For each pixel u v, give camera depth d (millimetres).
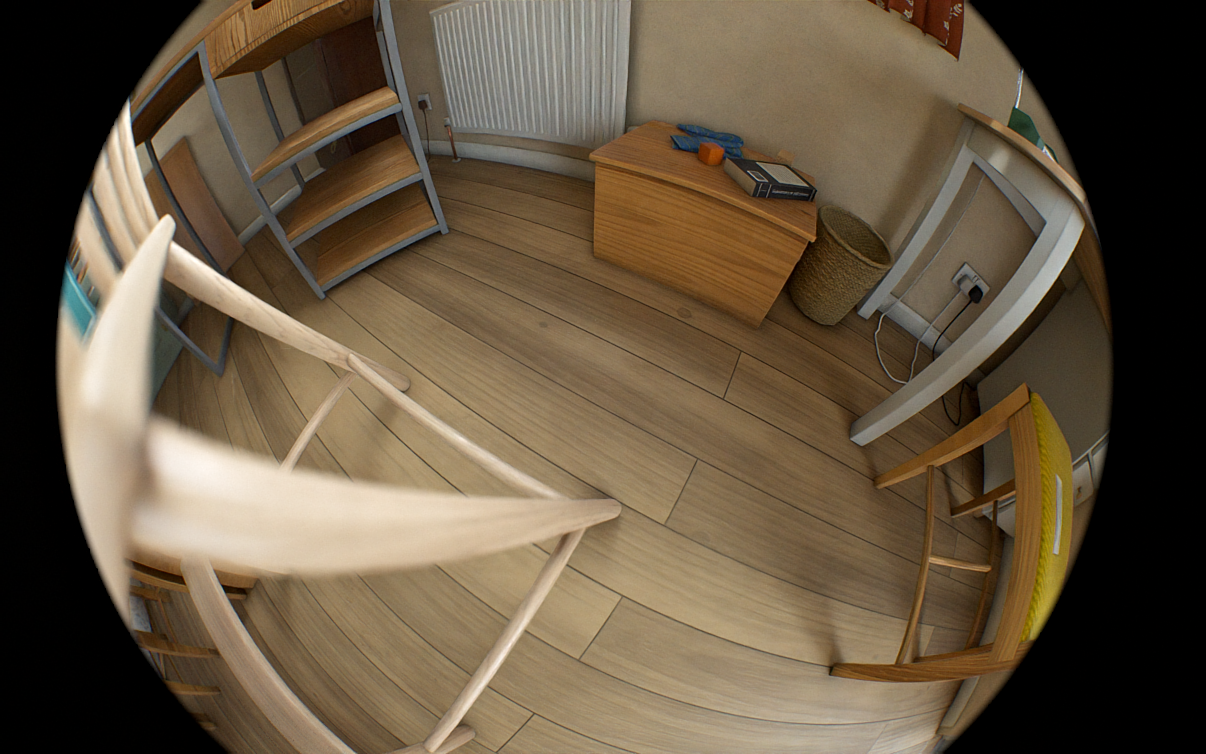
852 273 560
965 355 265
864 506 487
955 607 263
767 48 446
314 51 553
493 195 1045
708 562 470
